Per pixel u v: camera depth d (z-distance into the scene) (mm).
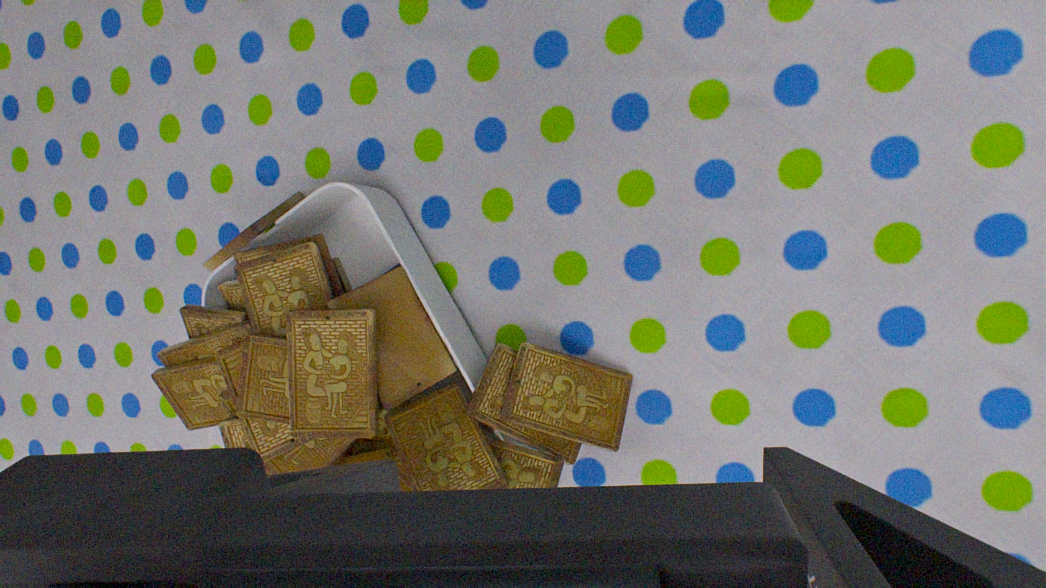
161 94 414
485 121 339
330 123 372
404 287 316
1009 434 273
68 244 461
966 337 275
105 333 459
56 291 472
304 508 54
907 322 282
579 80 319
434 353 318
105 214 445
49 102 450
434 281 341
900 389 286
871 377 289
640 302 322
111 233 445
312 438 309
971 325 273
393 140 359
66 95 444
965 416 278
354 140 368
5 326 497
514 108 332
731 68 294
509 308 347
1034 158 259
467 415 307
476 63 337
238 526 52
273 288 306
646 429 329
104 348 461
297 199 374
